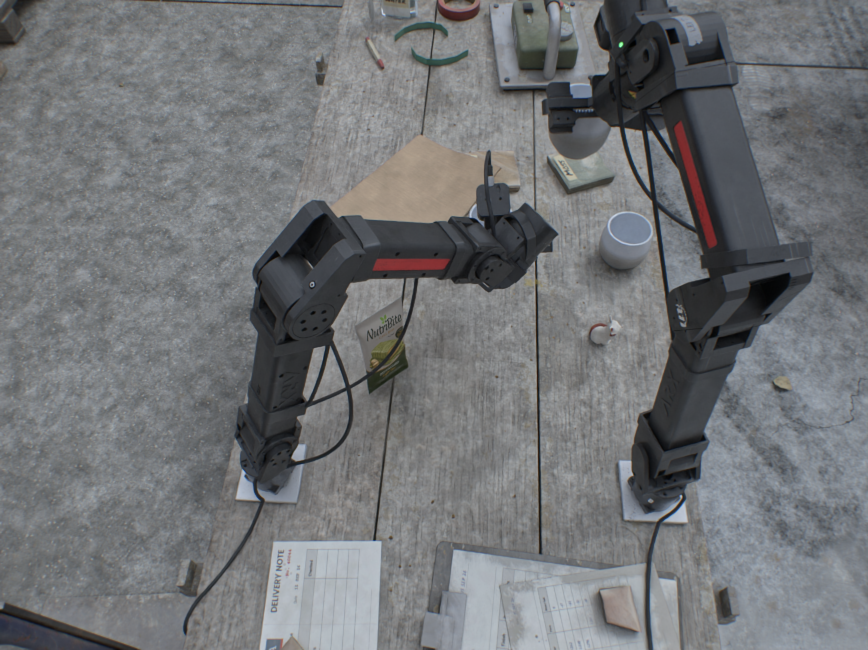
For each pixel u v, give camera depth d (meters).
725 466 1.782
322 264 0.645
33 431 1.845
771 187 2.334
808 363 1.951
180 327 2.029
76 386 1.921
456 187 1.251
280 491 0.940
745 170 0.599
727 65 0.606
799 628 1.565
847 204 2.289
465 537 0.913
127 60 2.738
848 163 2.396
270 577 0.884
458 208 1.227
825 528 1.691
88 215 2.278
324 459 0.975
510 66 1.430
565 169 1.264
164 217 2.271
